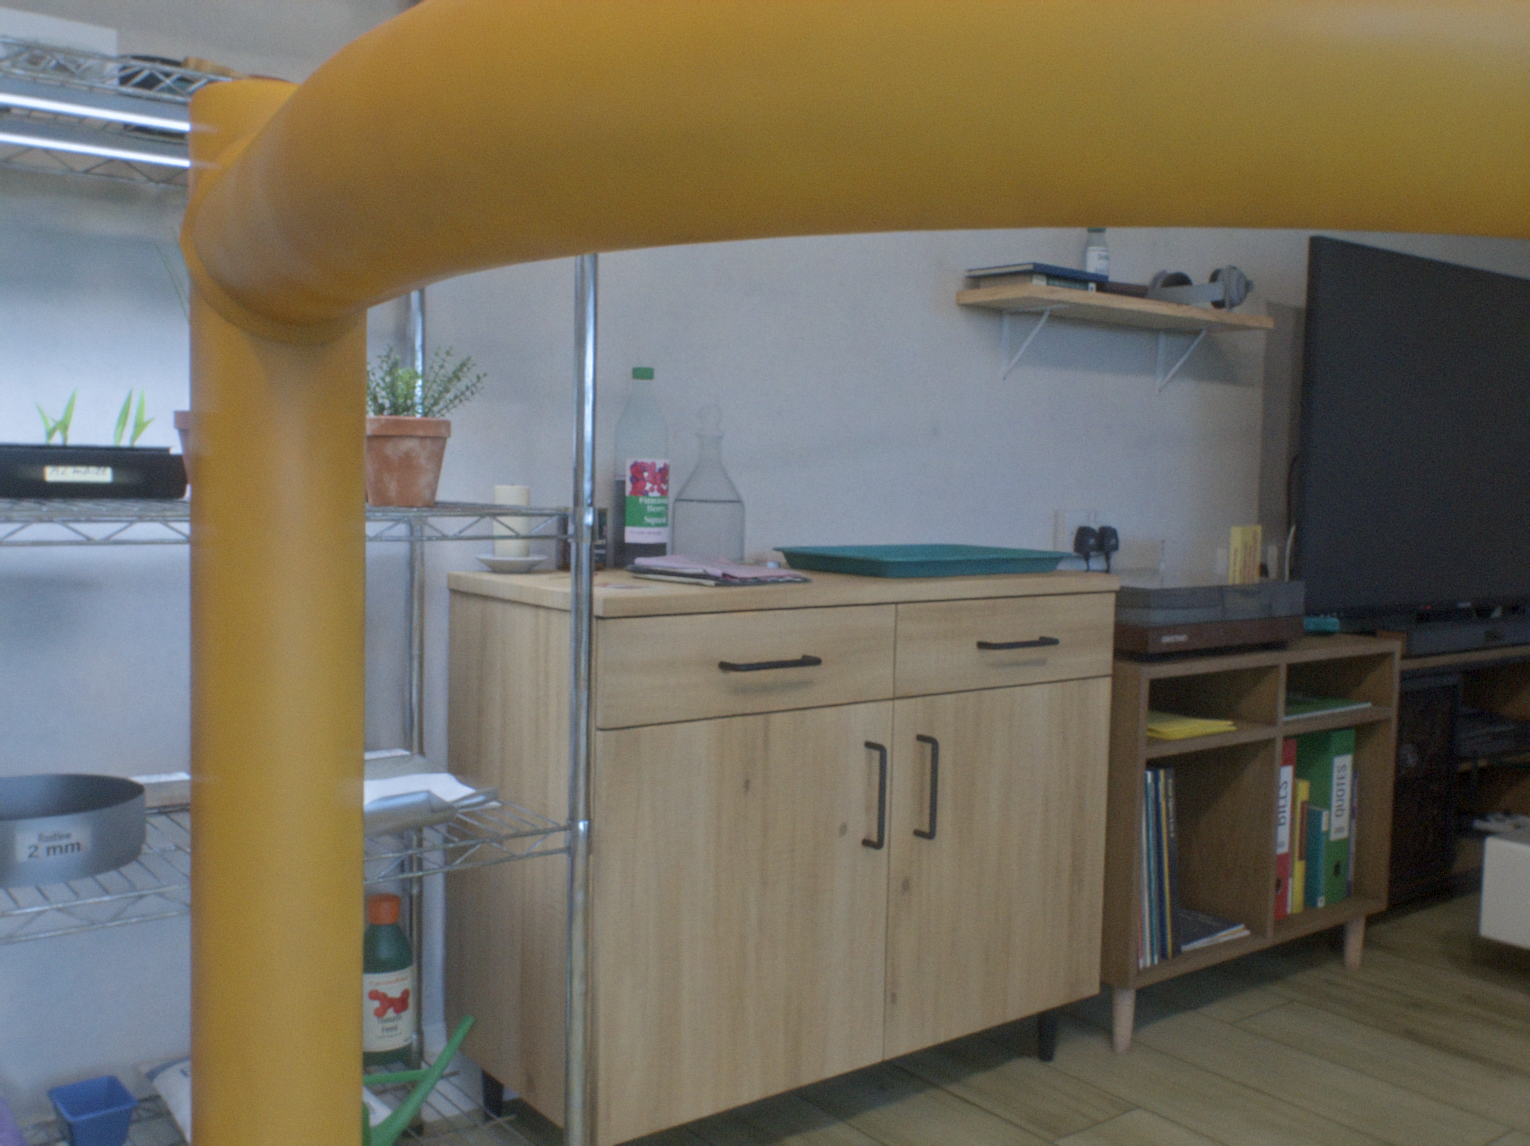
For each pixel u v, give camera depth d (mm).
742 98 339
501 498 1908
